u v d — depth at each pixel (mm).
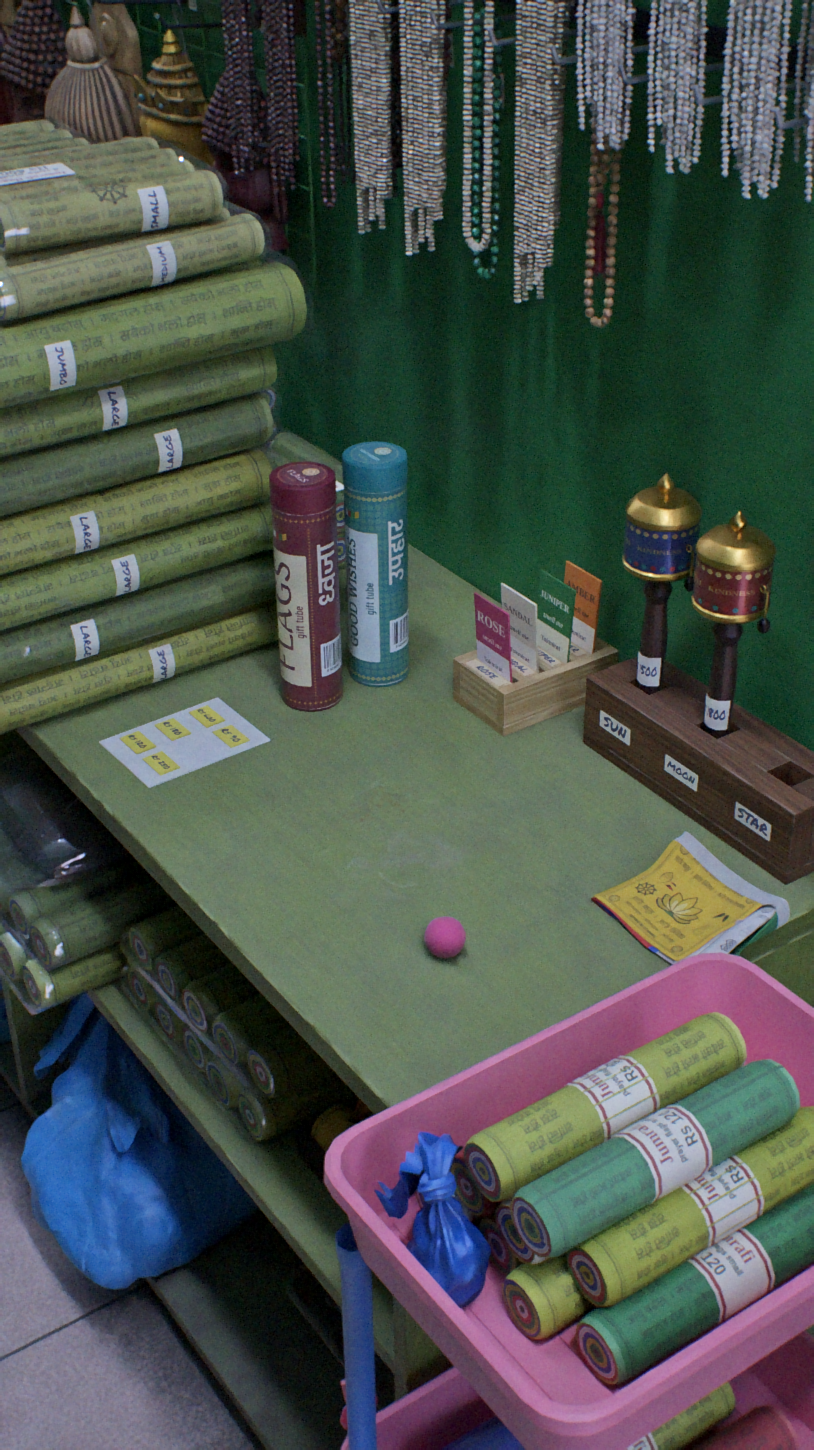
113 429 1545
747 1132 1099
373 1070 1245
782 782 1414
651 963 1338
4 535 1509
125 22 2027
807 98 1189
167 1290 1883
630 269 1488
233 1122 1591
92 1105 1916
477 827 1486
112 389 1505
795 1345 1375
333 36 1598
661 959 1341
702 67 1186
